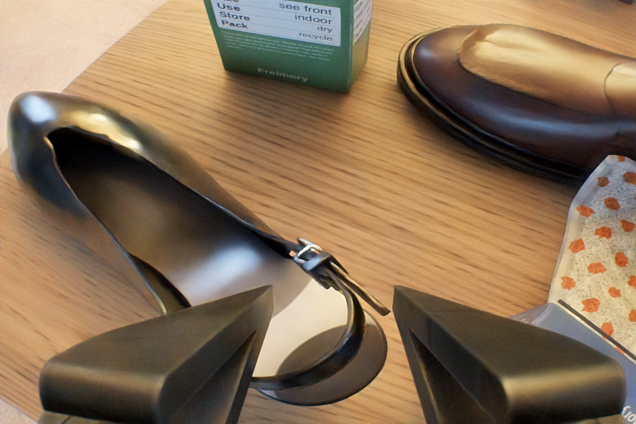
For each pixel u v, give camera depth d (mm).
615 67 222
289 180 263
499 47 247
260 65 280
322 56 256
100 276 240
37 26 1374
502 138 252
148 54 307
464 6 326
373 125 278
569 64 231
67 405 65
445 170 265
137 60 305
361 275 240
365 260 243
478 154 269
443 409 101
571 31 317
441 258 243
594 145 229
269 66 279
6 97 1233
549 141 239
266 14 232
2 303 232
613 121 216
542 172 255
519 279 237
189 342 86
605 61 229
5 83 1259
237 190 261
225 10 236
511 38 249
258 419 208
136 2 1395
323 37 240
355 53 257
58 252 245
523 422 64
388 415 209
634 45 314
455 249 245
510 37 250
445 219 252
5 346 221
